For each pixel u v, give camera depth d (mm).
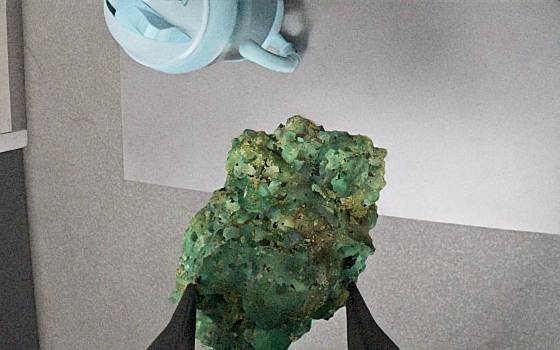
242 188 242
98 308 1810
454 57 389
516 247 1146
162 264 1654
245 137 249
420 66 403
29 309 1941
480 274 1191
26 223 1926
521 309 1146
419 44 401
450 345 1236
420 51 402
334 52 436
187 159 516
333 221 232
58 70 1792
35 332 1964
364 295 1341
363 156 235
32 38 1841
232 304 239
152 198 1648
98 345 1830
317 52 443
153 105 529
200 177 510
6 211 1857
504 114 374
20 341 1909
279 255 221
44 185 1878
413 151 411
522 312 1145
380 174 237
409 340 1289
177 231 1614
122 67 544
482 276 1189
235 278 228
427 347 1266
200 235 253
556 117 356
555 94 355
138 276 1706
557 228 360
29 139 1894
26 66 1867
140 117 539
